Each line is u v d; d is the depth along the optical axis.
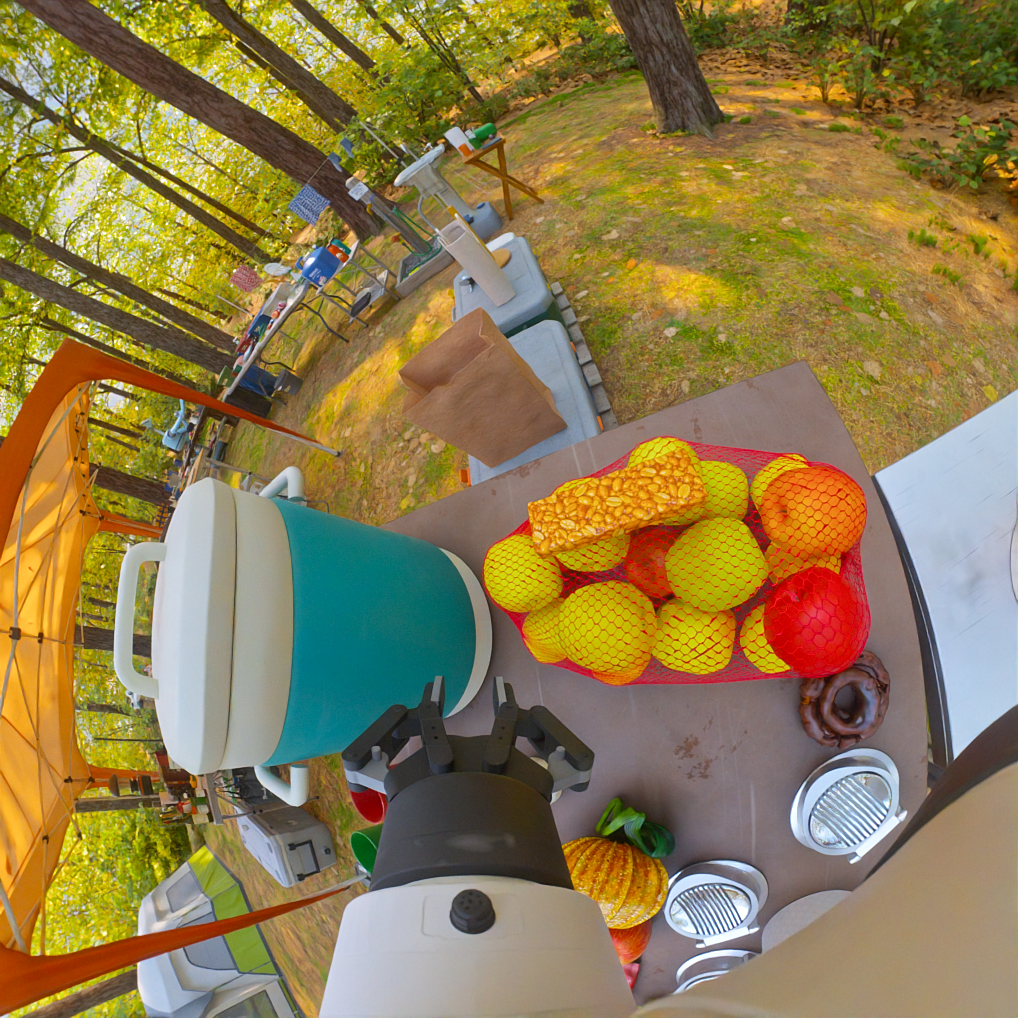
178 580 0.155
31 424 0.582
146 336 4.116
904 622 0.183
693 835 0.229
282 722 0.187
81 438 1.310
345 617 0.239
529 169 2.412
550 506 0.238
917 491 0.198
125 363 1.076
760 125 1.160
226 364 5.715
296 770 0.213
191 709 0.135
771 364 1.029
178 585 0.153
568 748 0.159
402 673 0.276
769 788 0.211
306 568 0.228
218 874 2.546
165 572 0.195
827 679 0.207
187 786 1.263
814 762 0.196
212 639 0.151
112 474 5.444
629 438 0.383
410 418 0.714
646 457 0.245
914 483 0.201
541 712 0.195
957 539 0.162
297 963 1.480
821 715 0.194
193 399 1.442
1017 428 0.113
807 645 0.148
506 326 1.169
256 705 0.170
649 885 0.175
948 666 0.141
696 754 0.260
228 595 0.168
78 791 0.965
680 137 1.538
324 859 1.454
